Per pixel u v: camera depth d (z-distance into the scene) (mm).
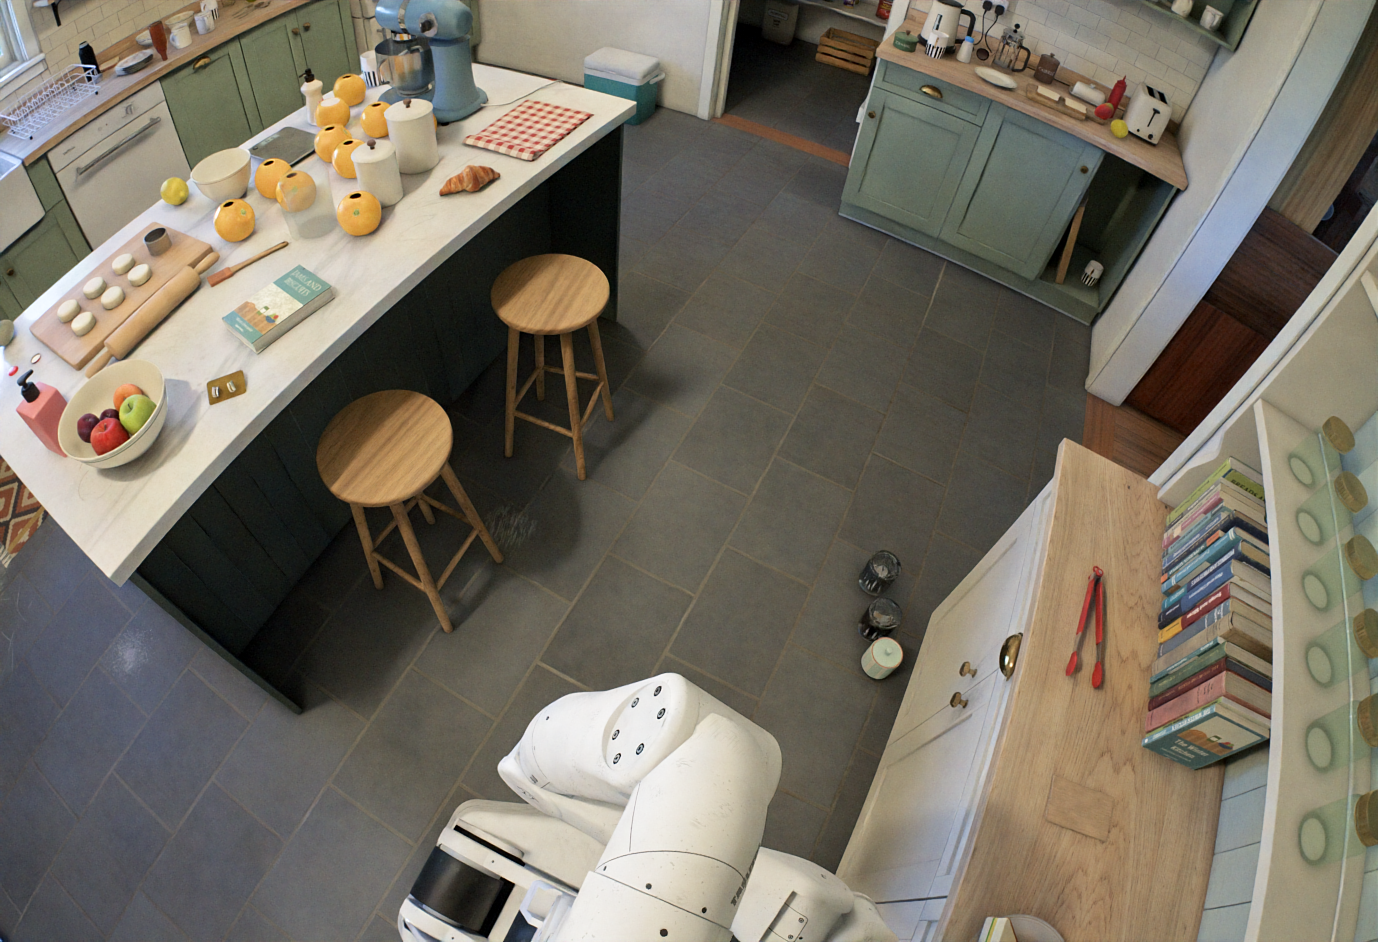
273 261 1379
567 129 1759
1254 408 980
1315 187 1718
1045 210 2645
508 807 1416
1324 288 1096
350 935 1390
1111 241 2994
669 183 3249
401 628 1871
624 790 452
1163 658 1006
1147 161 2214
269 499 1659
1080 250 3126
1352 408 867
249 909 1376
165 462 1058
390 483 1396
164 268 1320
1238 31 1833
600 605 1977
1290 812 568
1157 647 1054
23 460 1020
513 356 1887
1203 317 2241
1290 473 874
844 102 4056
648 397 2436
